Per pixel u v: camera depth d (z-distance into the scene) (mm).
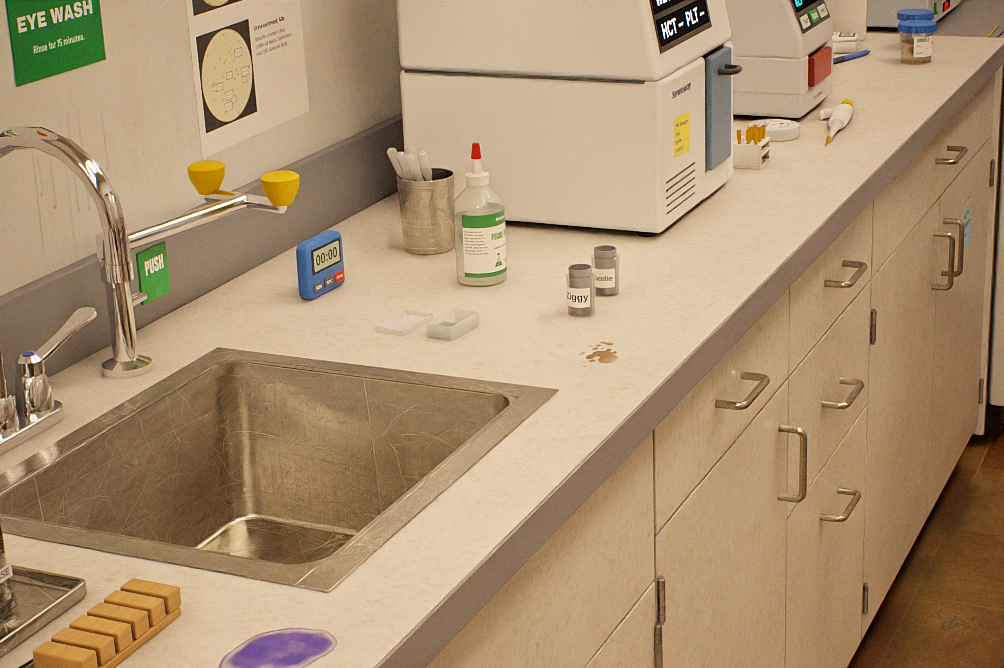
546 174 2311
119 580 1442
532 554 1539
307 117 2356
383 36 2520
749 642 2294
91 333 1952
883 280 2788
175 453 1854
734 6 2838
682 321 1982
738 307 2021
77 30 1908
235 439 1940
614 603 1815
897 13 3384
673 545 1969
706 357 1927
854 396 2529
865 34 3508
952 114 3030
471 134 2338
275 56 2268
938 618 3183
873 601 2967
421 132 2368
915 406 3121
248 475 1956
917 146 2800
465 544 1478
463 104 2330
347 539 1914
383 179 2520
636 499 1843
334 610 1379
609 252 2058
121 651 1314
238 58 2193
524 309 2044
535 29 2254
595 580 1758
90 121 1945
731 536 2170
